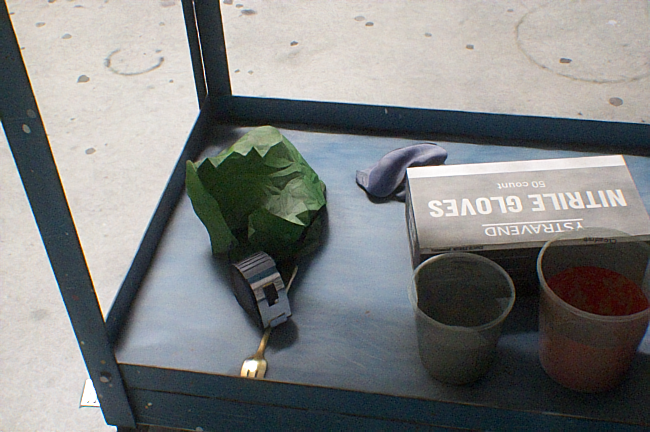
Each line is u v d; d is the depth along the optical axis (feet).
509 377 3.092
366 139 4.056
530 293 3.338
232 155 3.392
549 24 5.887
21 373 4.026
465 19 5.974
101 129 5.286
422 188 3.382
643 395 3.016
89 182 4.948
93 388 3.462
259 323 3.245
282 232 3.364
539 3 6.078
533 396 3.032
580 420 2.821
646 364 3.106
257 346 3.235
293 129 4.131
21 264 4.517
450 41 5.794
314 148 4.026
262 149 3.462
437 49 5.734
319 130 4.117
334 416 3.061
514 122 3.948
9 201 4.863
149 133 5.239
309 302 3.375
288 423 3.136
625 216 3.229
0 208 4.826
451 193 3.356
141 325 3.329
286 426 3.151
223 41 3.941
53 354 4.096
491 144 3.993
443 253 3.181
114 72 5.705
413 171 3.454
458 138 4.033
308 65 5.668
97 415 3.848
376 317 3.308
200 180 3.372
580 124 3.897
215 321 3.328
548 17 5.948
